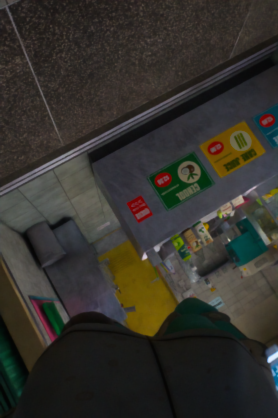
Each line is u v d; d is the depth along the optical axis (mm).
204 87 3207
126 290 6310
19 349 2496
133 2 1833
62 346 106
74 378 94
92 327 112
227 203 3032
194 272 6313
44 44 1760
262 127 3193
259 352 172
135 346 106
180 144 3132
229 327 196
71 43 1852
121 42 2057
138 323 6190
